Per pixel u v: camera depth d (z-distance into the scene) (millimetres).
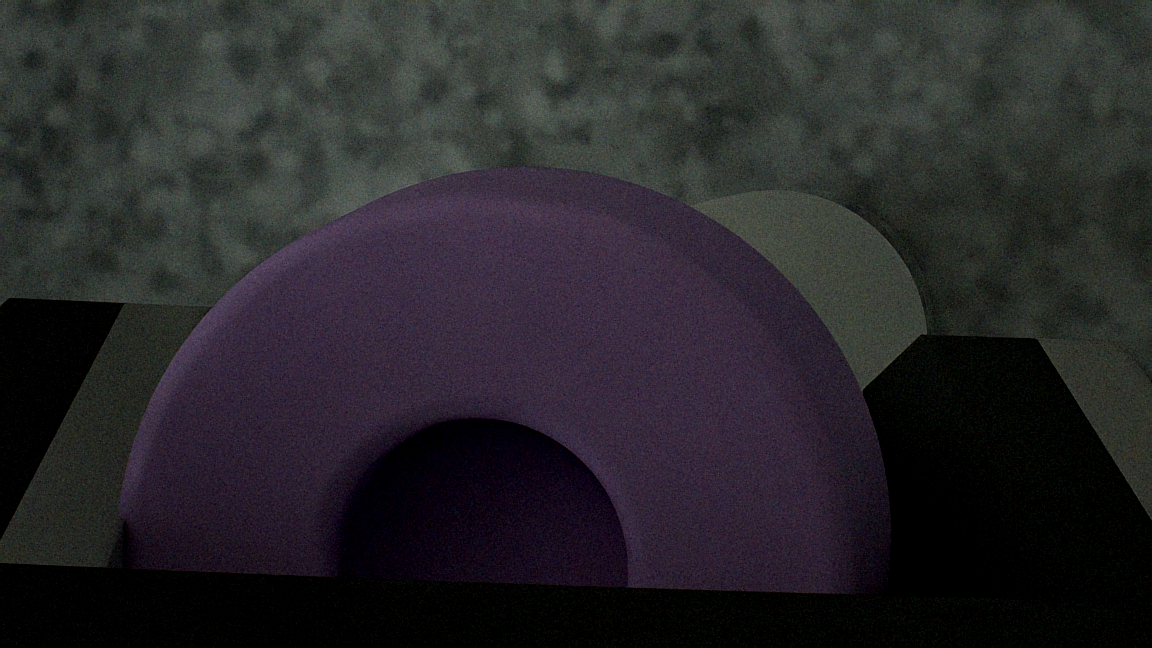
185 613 52
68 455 96
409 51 200
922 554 100
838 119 198
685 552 89
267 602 53
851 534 89
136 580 53
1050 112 197
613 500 89
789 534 89
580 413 89
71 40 202
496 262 89
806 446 89
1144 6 197
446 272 89
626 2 199
